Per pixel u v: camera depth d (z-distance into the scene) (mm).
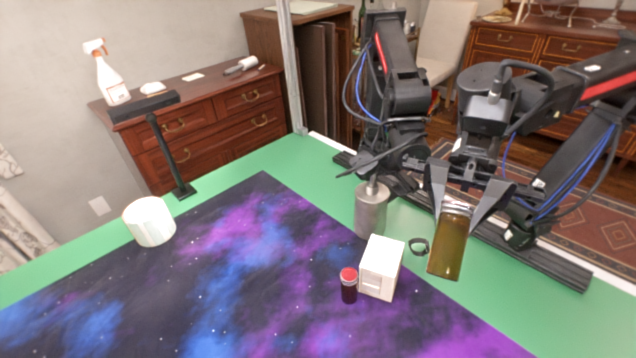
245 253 762
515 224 679
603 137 520
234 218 860
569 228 1900
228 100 1583
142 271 735
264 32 1753
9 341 618
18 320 653
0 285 726
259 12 1793
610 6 2198
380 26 625
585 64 455
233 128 1675
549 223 612
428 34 3010
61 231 1663
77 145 1551
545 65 2225
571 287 641
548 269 661
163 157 1467
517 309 616
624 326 580
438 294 650
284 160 1073
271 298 662
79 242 820
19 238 1414
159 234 780
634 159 2117
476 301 634
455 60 2894
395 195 663
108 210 1786
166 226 791
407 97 521
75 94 1460
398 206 865
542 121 424
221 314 640
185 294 681
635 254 1730
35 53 1308
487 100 334
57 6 1295
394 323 606
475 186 394
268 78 1690
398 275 690
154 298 677
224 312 643
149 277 721
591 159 530
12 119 1343
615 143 484
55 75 1382
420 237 773
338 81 2017
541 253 693
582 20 2244
